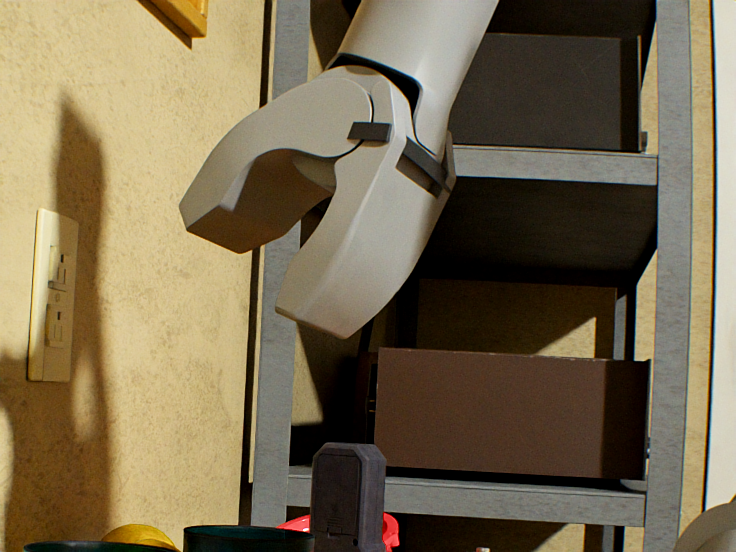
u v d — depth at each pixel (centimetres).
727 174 255.3
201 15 119.2
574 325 264.8
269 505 149.1
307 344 185.6
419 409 151.4
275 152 68.8
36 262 90.1
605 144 145.1
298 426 182.6
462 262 258.2
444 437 150.9
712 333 258.3
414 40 66.6
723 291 256.0
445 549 271.4
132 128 108.4
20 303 88.7
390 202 67.5
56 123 92.4
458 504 144.6
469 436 150.3
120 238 107.4
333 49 194.3
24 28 85.6
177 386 125.6
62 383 97.1
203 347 133.6
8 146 84.8
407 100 67.9
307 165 68.8
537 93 146.9
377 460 102.3
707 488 257.4
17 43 84.7
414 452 151.6
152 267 116.1
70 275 95.7
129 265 110.0
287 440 148.5
